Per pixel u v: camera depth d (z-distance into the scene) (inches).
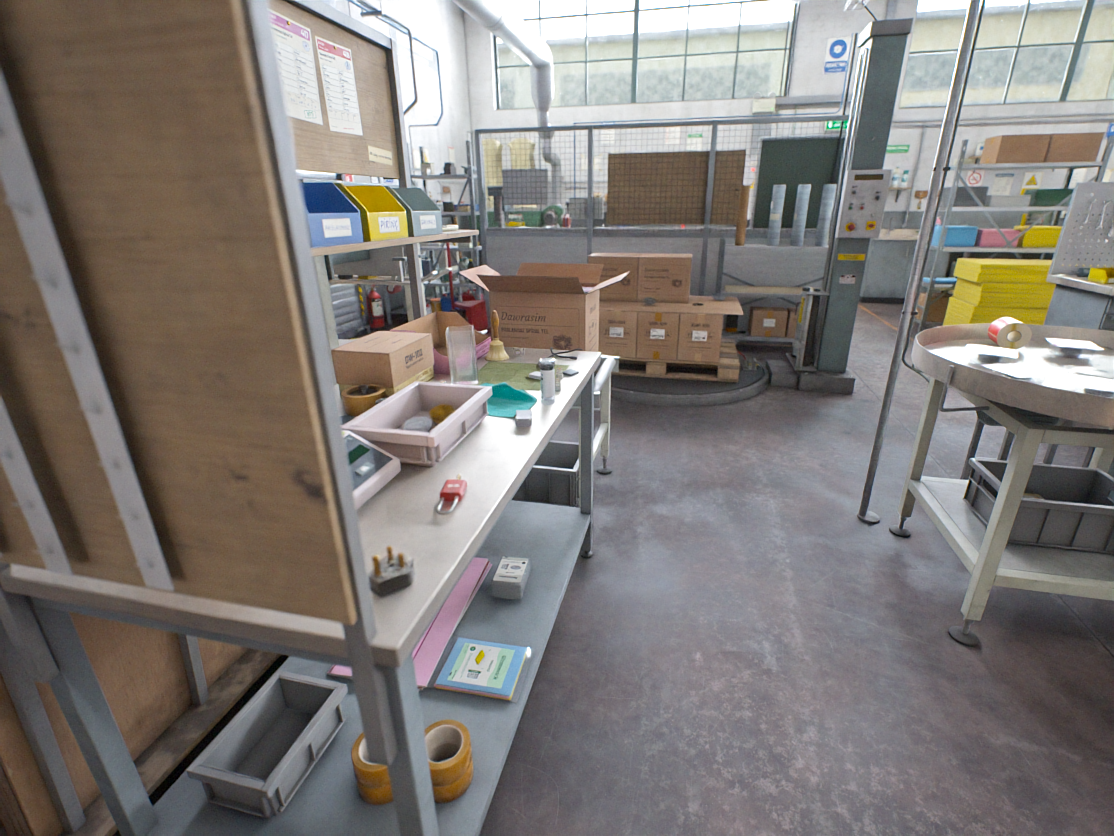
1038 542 66.81
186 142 17.01
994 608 71.68
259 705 45.51
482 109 320.09
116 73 16.72
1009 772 51.02
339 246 43.28
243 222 17.55
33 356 21.86
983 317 188.04
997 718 56.38
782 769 51.42
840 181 146.15
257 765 43.83
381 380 53.39
